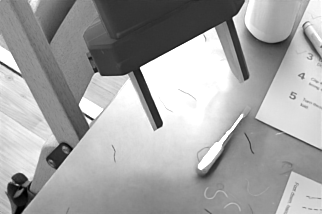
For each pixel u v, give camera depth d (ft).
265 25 1.977
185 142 1.748
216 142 1.757
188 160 1.708
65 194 1.600
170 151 1.723
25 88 4.918
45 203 1.576
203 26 1.497
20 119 4.712
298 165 1.724
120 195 1.615
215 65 1.953
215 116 1.819
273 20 1.955
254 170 1.702
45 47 1.999
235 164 1.711
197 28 1.494
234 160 1.720
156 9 1.463
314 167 1.722
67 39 2.191
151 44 1.477
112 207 1.588
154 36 1.472
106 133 1.744
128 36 1.461
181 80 1.900
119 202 1.600
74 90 2.171
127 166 1.678
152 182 1.650
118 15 1.443
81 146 1.707
